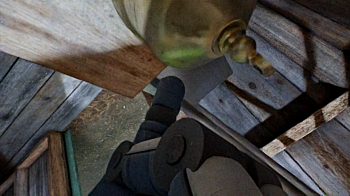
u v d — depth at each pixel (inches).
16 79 40.63
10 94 42.64
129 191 2.38
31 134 55.91
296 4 24.19
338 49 23.55
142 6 4.53
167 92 3.69
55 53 6.74
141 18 4.77
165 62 5.88
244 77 32.65
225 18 4.32
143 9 4.52
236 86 32.96
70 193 50.24
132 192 2.41
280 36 27.95
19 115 48.39
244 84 32.28
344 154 22.89
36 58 6.54
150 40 5.02
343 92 23.48
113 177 2.24
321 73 24.62
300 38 26.35
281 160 26.19
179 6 4.19
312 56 24.88
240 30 4.48
